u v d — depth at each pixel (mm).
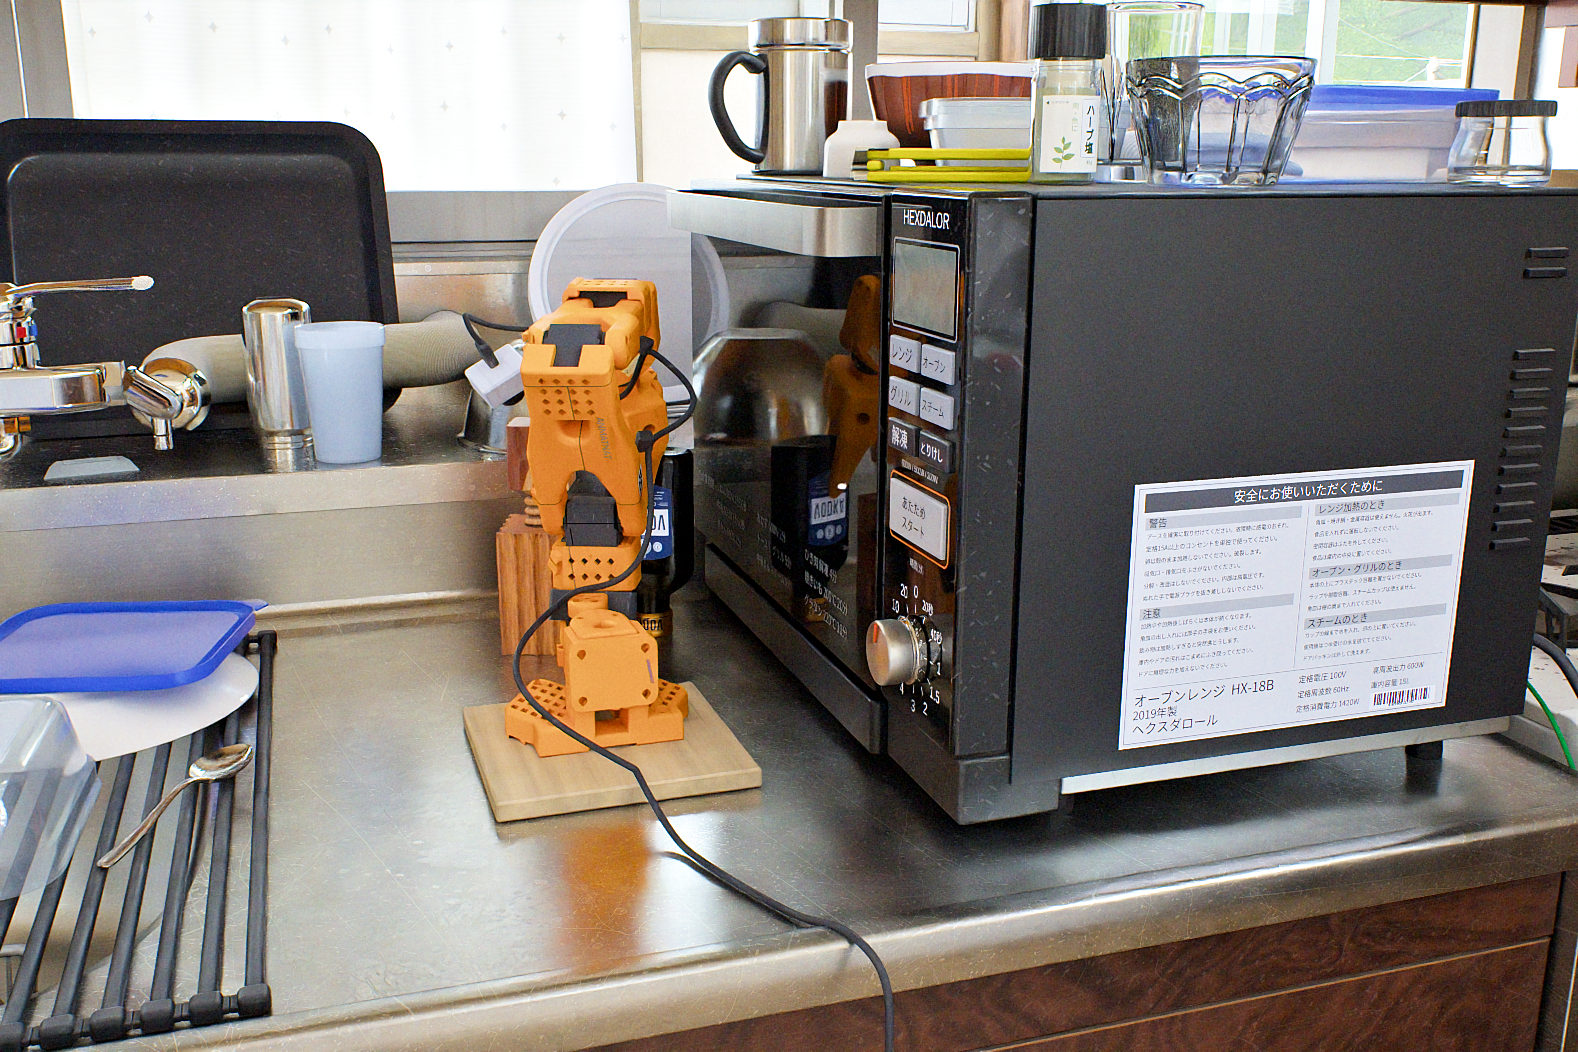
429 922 697
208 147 1335
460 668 1038
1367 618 821
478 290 1409
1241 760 823
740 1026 701
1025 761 773
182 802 805
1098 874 746
